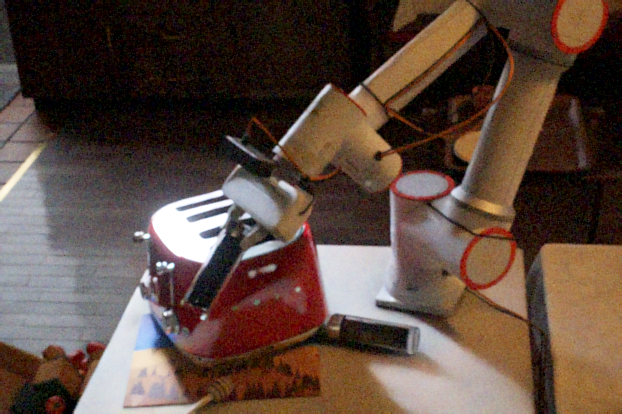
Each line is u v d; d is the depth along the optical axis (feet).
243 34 15.364
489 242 6.058
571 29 5.752
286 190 5.413
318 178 5.550
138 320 6.760
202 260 6.061
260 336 6.206
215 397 5.927
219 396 5.928
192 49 15.569
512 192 6.072
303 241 6.236
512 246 6.159
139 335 6.599
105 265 12.316
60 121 16.151
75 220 13.328
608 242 12.147
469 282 6.101
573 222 12.594
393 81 6.025
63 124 16.044
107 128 15.826
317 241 12.533
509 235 6.114
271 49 15.416
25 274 12.237
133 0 15.366
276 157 5.558
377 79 6.047
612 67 16.290
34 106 16.586
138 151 15.046
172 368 6.279
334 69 15.430
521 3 5.858
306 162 5.485
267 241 6.414
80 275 12.150
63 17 15.606
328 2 14.991
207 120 15.883
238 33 15.367
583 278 6.900
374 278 7.044
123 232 12.986
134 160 14.792
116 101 16.363
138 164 14.671
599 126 14.929
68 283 12.010
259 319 6.163
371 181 5.772
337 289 6.951
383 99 6.012
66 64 15.940
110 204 13.659
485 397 5.896
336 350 6.360
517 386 5.965
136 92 15.997
